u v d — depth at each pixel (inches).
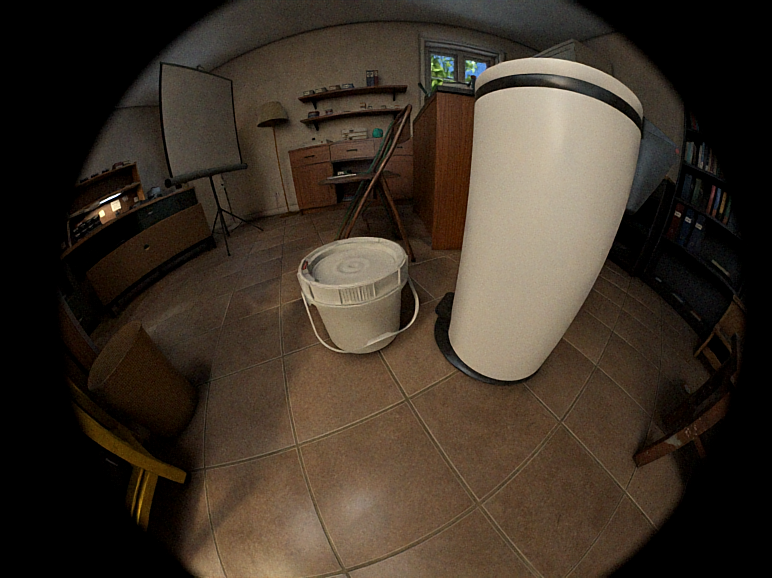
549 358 21.37
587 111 4.82
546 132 6.85
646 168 5.74
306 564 6.00
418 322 27.69
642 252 33.41
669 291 27.41
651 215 33.45
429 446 14.96
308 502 10.49
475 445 14.64
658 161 4.74
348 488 11.91
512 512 9.30
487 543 7.61
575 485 9.42
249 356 22.39
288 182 89.22
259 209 95.51
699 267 17.93
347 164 87.19
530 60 4.72
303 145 68.08
